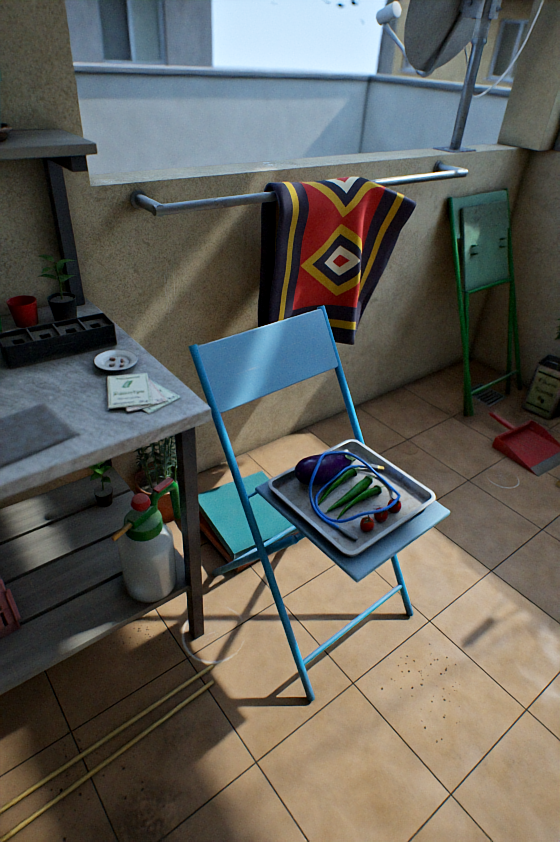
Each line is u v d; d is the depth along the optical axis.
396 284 2.104
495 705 1.295
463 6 1.798
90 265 1.308
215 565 1.593
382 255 1.746
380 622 1.466
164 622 1.430
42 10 1.009
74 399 0.967
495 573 1.628
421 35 1.845
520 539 1.749
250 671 1.331
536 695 1.321
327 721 1.242
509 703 1.301
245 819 1.077
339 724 1.238
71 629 1.158
